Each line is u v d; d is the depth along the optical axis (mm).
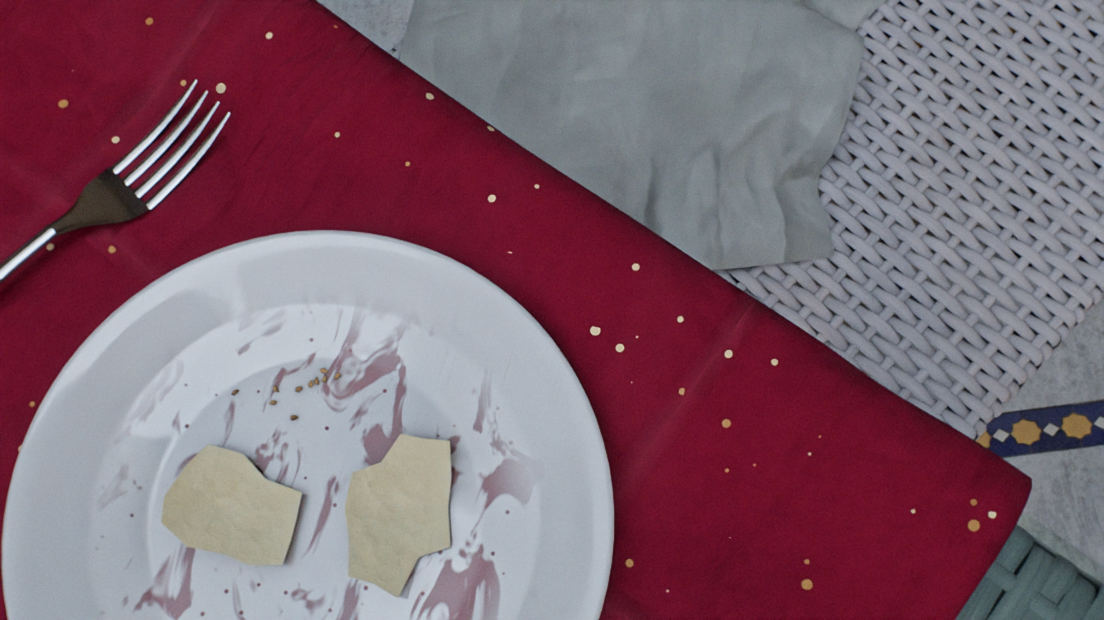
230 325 395
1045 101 755
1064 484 1132
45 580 368
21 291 412
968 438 396
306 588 375
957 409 704
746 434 388
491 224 410
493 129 427
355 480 374
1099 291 725
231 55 430
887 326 717
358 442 387
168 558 378
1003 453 1142
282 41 430
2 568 366
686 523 385
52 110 431
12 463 396
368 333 395
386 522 376
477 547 377
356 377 393
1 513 391
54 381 382
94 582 373
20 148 427
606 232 408
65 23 440
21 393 402
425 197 414
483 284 388
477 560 376
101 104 431
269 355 395
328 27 434
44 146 427
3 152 427
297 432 389
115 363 387
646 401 394
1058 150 749
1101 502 1127
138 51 436
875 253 731
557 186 416
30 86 434
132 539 379
